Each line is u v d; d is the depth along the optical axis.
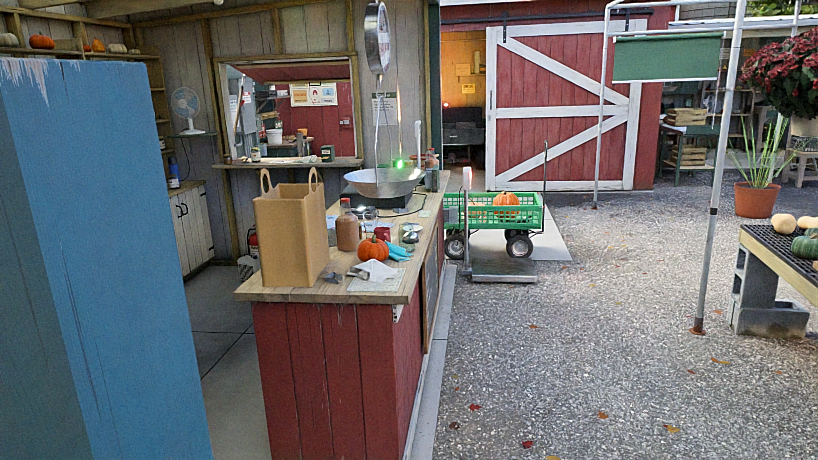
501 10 7.180
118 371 0.627
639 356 3.245
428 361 3.277
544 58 7.224
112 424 0.618
